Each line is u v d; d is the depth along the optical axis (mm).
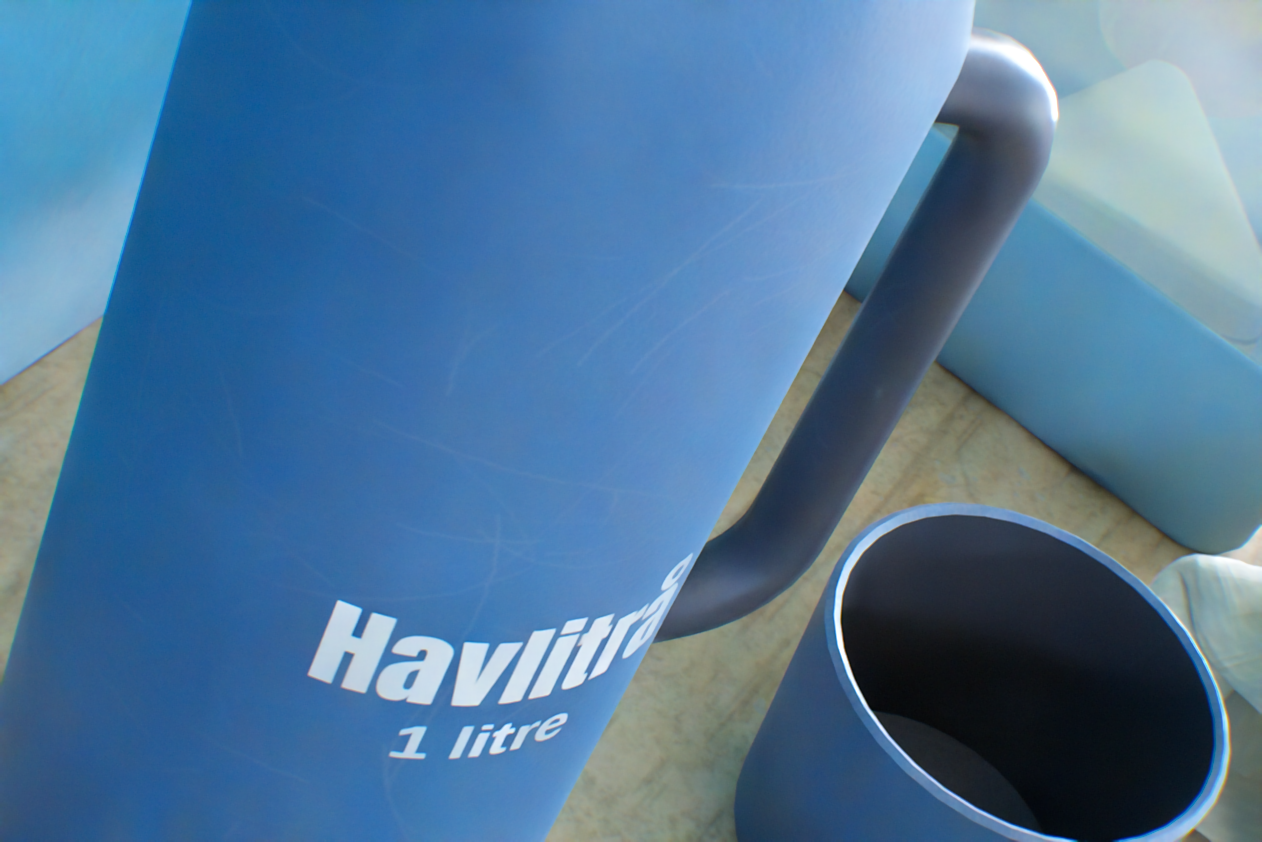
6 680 410
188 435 335
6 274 570
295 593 339
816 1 282
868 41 289
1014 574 523
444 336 305
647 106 282
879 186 310
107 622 365
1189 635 508
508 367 307
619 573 344
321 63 292
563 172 287
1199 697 502
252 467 330
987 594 527
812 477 421
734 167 289
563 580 339
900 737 547
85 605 369
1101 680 524
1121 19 738
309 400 318
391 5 282
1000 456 624
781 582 437
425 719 355
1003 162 373
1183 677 507
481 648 345
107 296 624
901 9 290
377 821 371
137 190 602
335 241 303
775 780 497
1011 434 631
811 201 300
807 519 427
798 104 288
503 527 327
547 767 380
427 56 282
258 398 323
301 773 362
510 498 324
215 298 321
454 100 284
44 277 587
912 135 307
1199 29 722
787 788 492
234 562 340
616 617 354
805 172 294
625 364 309
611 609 352
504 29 279
